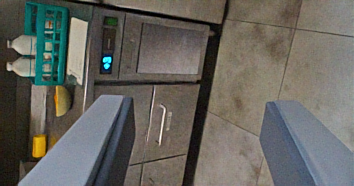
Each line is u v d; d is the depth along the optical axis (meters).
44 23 1.388
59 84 1.508
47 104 1.813
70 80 1.405
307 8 1.369
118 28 1.336
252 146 1.636
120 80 1.464
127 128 0.059
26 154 1.989
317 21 1.333
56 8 1.402
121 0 1.314
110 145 0.050
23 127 1.927
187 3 1.539
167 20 1.484
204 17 1.636
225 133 1.795
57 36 1.571
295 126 0.054
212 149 1.886
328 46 1.297
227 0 1.760
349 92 1.232
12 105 1.848
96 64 1.321
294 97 1.431
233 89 1.738
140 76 1.481
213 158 1.880
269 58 1.539
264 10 1.556
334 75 1.279
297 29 1.412
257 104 1.604
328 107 1.302
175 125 1.719
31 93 1.865
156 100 1.581
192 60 1.665
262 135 0.067
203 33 1.656
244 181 1.685
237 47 1.707
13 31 1.736
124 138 0.056
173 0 1.481
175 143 1.762
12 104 1.847
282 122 0.058
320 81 1.329
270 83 1.537
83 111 1.331
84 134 0.051
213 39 1.860
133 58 1.379
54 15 1.407
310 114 0.059
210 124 1.896
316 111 1.346
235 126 1.731
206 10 1.631
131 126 0.064
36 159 2.006
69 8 1.457
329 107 1.299
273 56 1.519
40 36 1.392
